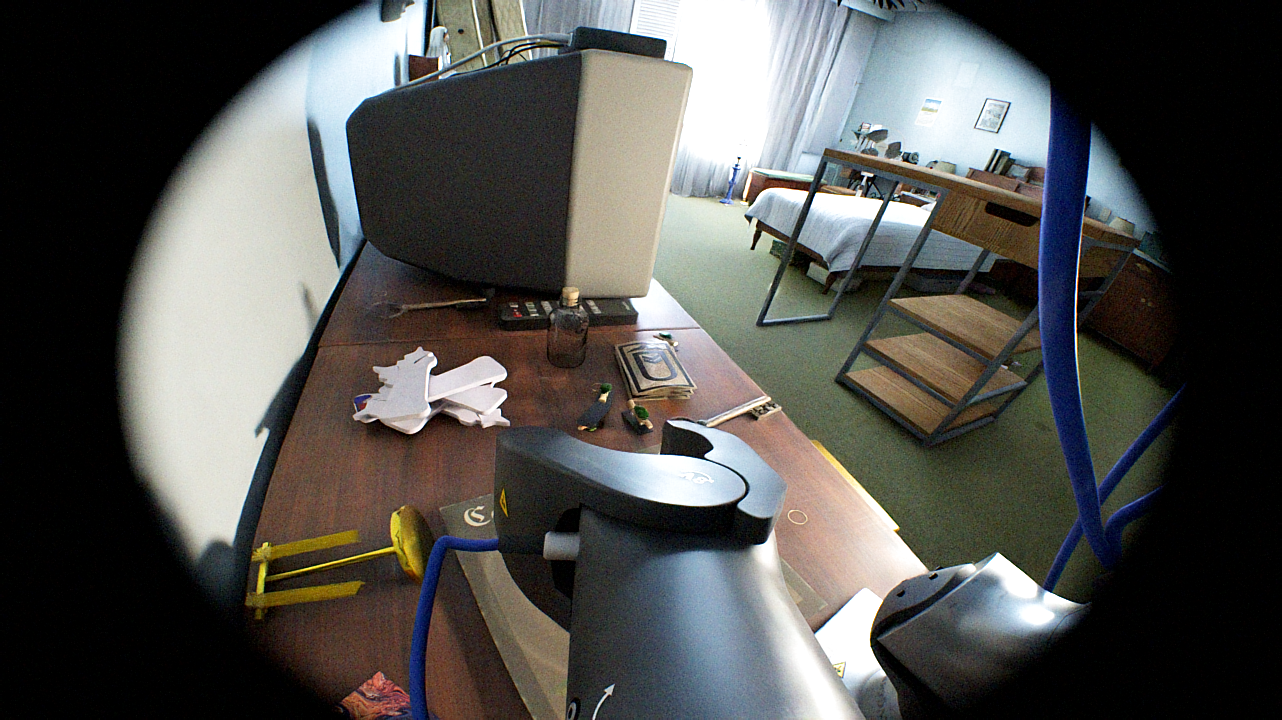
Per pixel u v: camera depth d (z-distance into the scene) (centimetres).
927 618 14.5
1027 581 14.8
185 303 23.3
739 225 408.3
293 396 39.9
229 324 29.0
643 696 7.7
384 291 56.7
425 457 33.8
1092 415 193.6
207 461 24.2
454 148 44.9
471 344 48.5
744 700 7.2
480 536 28.1
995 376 161.9
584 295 59.0
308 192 46.7
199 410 24.1
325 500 28.9
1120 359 267.5
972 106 368.6
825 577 29.3
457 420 37.9
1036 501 136.9
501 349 48.5
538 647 22.5
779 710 7.0
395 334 48.2
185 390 22.8
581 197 49.7
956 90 378.3
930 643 14.2
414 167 46.5
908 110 433.0
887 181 476.0
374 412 34.0
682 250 317.3
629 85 42.6
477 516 29.4
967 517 127.8
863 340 171.2
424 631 12.3
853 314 256.2
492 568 26.3
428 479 32.1
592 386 44.8
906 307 154.0
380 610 23.2
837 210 261.8
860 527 33.5
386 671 20.3
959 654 13.4
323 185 52.3
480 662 21.7
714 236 362.2
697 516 13.4
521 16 249.4
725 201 490.0
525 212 50.5
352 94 64.7
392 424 34.9
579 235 52.9
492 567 26.4
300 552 23.9
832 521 33.7
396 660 20.9
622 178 49.4
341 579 24.3
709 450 19.4
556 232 52.4
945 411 167.8
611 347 52.0
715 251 326.1
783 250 324.9
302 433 33.8
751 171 486.5
